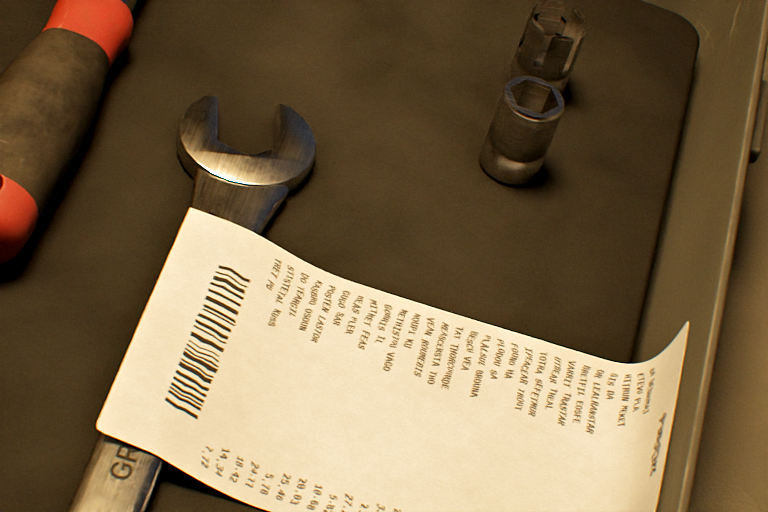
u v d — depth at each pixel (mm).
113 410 398
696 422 400
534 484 423
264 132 489
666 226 521
